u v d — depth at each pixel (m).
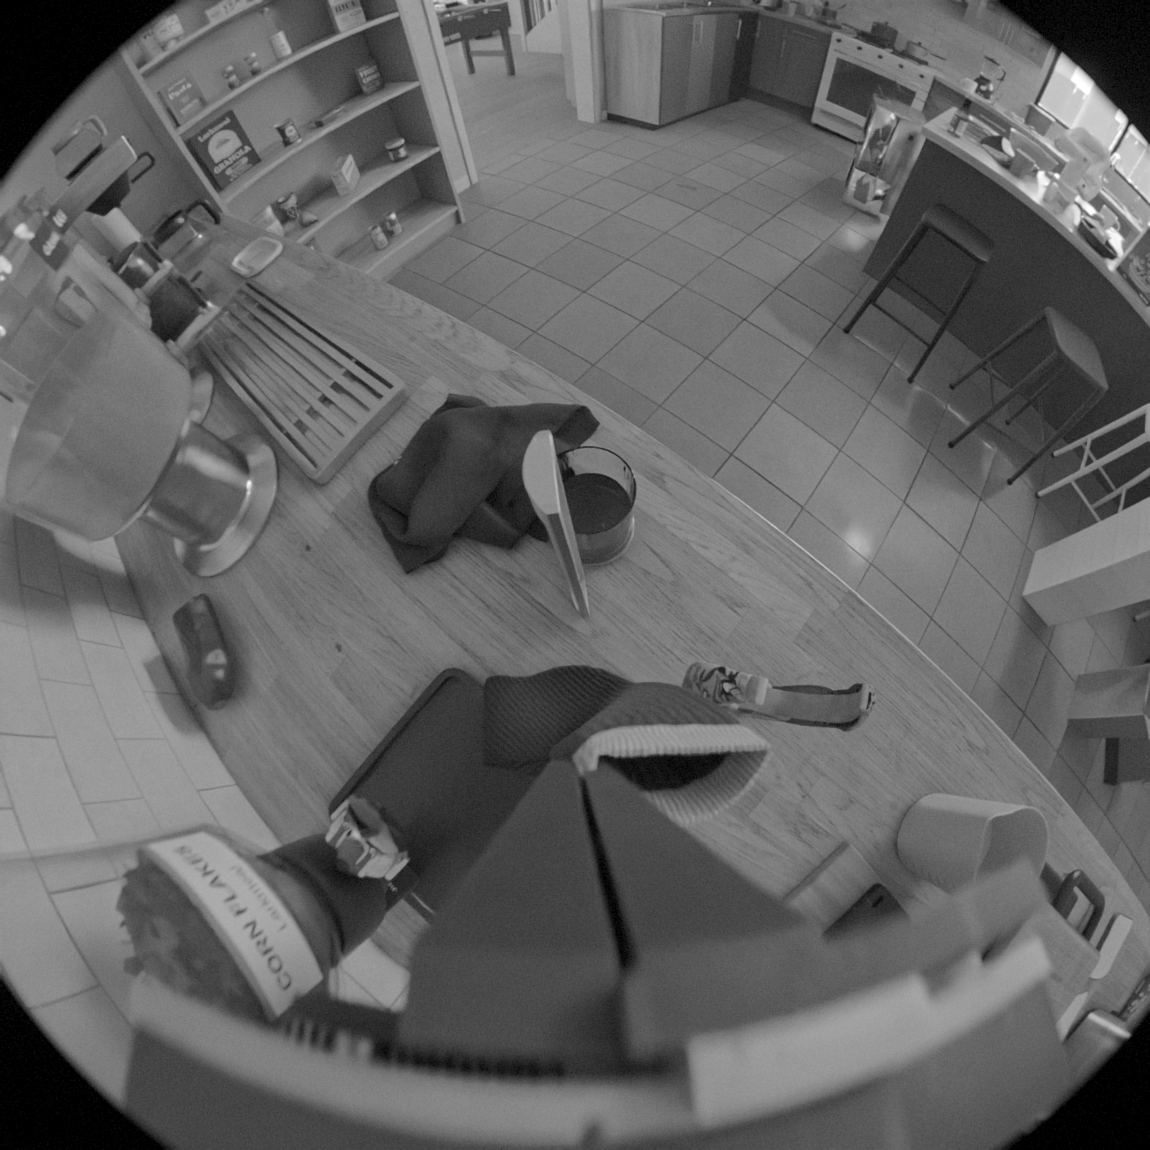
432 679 0.430
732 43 1.655
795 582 0.434
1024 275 1.062
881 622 0.418
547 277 1.723
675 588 0.439
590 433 0.481
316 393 0.525
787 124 2.176
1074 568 1.023
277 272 0.625
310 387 0.529
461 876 0.371
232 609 0.461
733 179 1.915
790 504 1.411
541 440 0.195
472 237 1.842
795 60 1.732
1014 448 1.429
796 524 1.394
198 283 0.664
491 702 0.391
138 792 0.271
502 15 1.948
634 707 0.182
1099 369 0.799
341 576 0.462
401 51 0.927
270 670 0.440
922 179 1.084
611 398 1.540
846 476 1.427
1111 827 0.969
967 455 1.428
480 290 1.727
